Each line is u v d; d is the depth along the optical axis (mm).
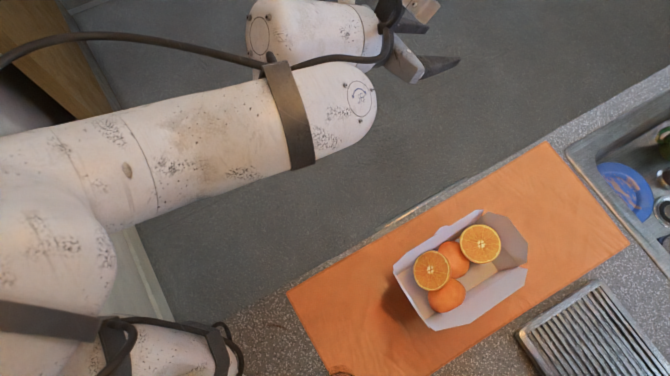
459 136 1934
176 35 2105
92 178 266
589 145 912
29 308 197
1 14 1043
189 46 317
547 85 2037
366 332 773
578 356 762
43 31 1355
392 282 805
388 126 1946
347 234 1765
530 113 1981
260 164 320
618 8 2207
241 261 1719
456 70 2059
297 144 321
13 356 205
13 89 1362
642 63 2089
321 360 756
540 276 814
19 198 211
